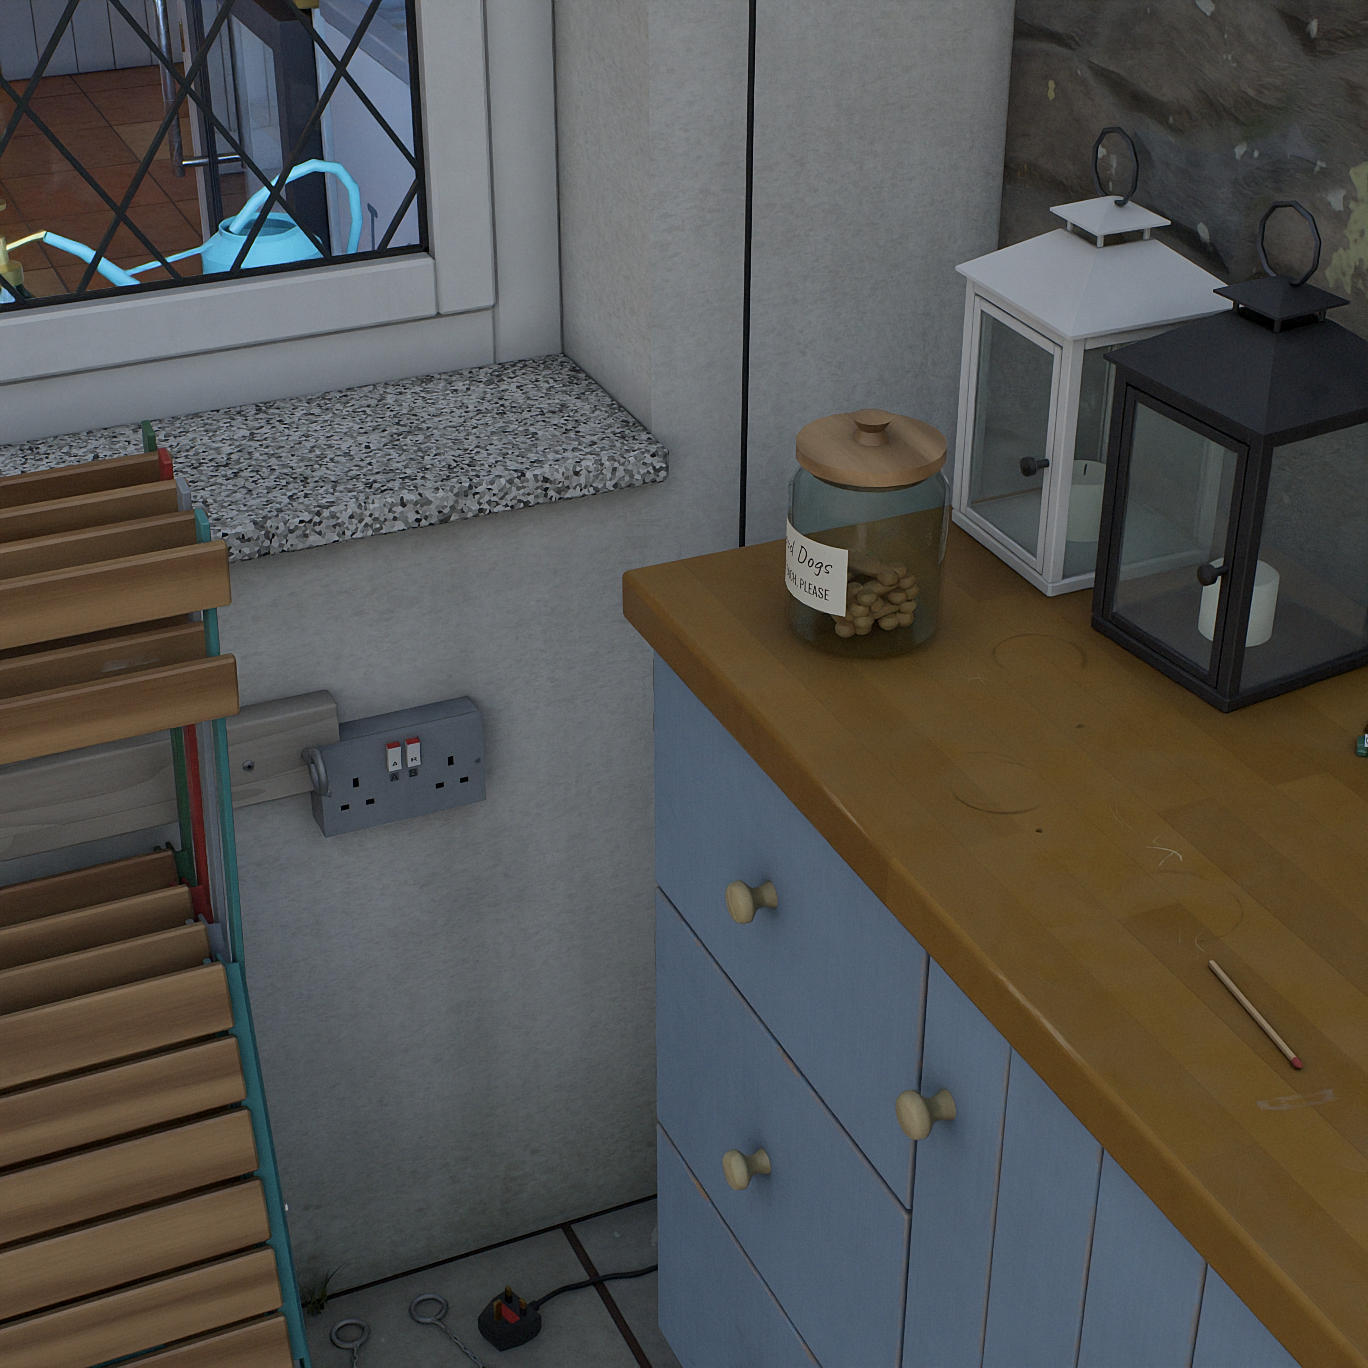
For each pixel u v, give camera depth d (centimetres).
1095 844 136.0
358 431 193.4
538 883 211.3
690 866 173.8
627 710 206.3
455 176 195.8
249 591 184.8
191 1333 179.1
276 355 197.9
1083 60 181.3
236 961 175.4
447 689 197.2
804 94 184.8
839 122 187.4
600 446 190.7
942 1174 143.1
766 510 202.4
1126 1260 123.5
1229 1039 120.1
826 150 188.1
